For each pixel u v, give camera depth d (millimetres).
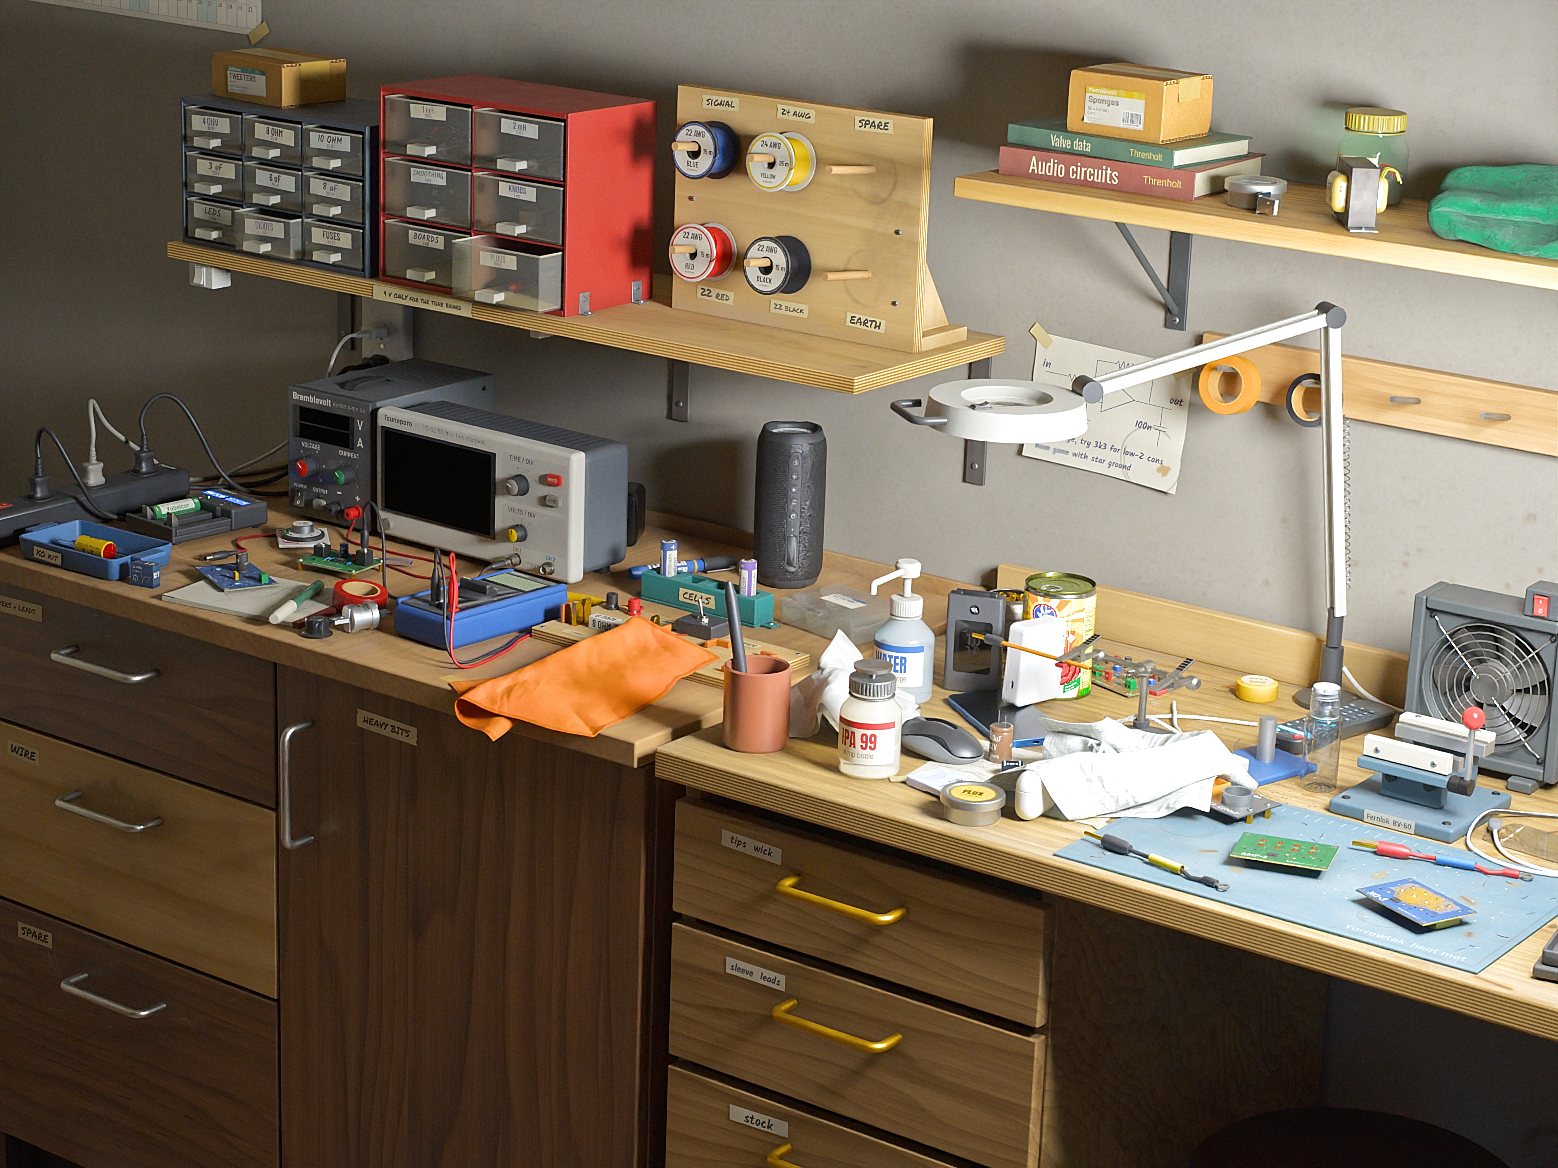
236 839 3476
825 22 3530
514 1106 3306
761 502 3564
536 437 3582
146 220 4243
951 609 3237
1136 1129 3080
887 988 2989
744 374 3700
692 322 3485
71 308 4368
